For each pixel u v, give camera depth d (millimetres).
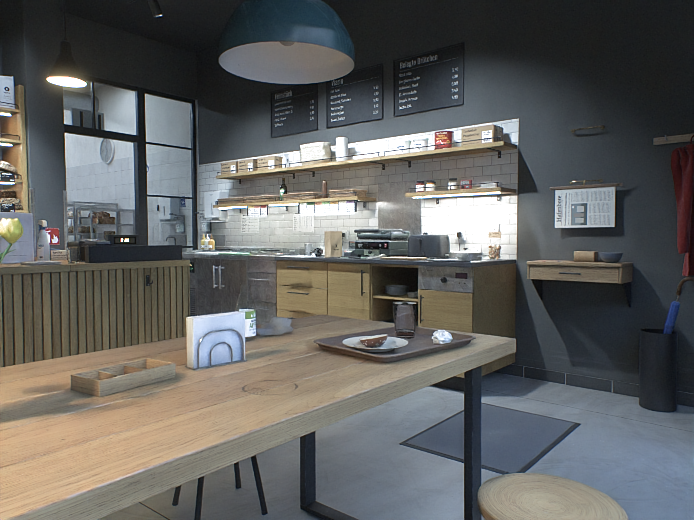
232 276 5319
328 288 4513
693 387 3497
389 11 4873
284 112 5768
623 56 3685
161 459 819
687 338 3506
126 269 3446
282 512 2165
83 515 724
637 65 3634
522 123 4132
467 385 1679
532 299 4128
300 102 5612
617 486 2403
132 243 3893
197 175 6806
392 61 4870
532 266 3844
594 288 3845
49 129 4982
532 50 4069
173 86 6496
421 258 4083
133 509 2203
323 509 2130
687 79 3462
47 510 690
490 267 3866
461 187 4208
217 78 6478
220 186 6520
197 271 5687
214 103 6533
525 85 4109
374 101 5006
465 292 3901
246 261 5176
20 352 3009
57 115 5031
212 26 5874
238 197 5903
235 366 1394
